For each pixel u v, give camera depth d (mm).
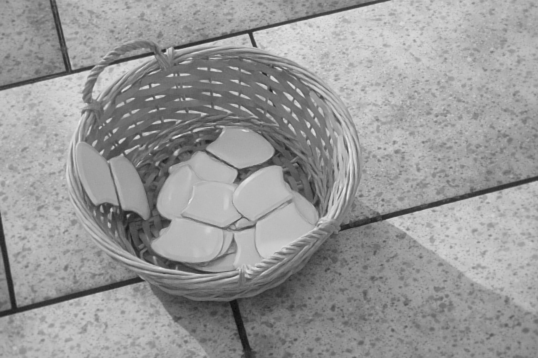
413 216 1774
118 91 1745
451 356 1647
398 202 1788
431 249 1742
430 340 1662
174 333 1681
